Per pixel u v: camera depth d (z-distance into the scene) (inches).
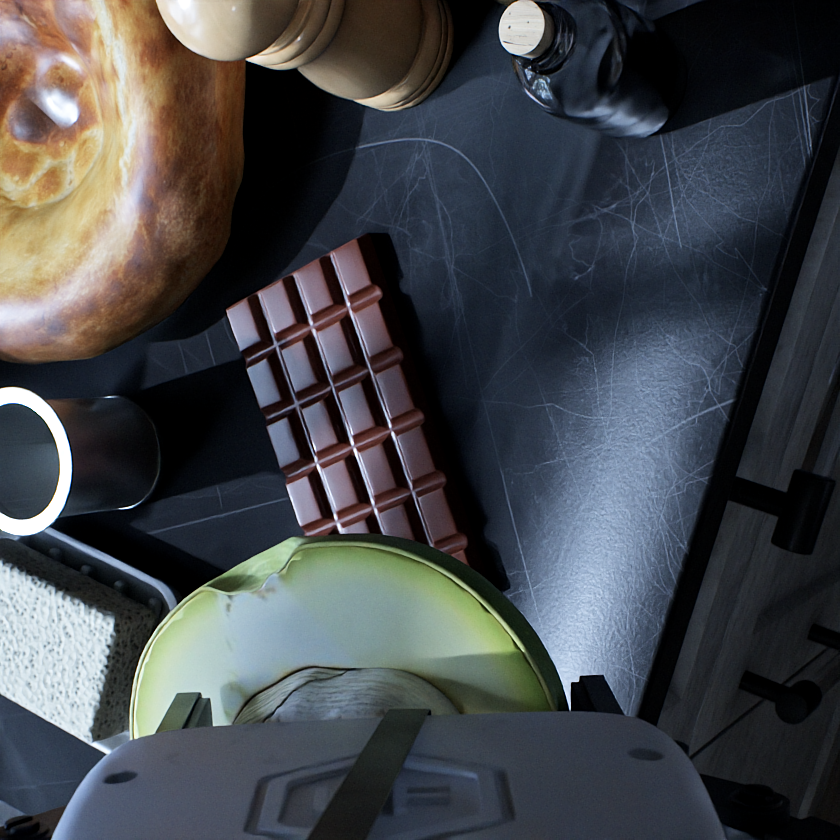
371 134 21.76
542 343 20.91
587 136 20.07
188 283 22.71
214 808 7.81
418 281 21.76
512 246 20.90
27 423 24.05
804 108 18.57
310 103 22.20
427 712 9.26
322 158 22.25
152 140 21.45
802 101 18.57
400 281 21.91
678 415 20.06
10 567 24.88
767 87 18.76
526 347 21.05
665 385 20.09
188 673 12.04
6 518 23.11
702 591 26.29
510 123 20.61
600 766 8.29
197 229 22.05
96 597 24.48
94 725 24.48
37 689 24.95
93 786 8.42
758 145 18.93
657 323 20.00
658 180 19.67
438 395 21.90
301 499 23.08
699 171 19.37
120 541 25.55
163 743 9.02
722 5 18.87
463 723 9.11
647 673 20.92
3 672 25.30
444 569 10.98
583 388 20.70
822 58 18.36
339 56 19.19
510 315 21.09
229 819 7.62
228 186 22.05
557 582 21.40
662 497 20.37
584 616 21.27
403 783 8.14
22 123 24.26
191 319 23.99
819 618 37.67
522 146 20.58
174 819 7.72
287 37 18.08
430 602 11.11
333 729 9.09
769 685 31.07
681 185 19.52
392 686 11.13
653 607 20.70
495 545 21.82
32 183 24.21
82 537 25.98
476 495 21.85
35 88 24.12
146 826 7.66
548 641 21.63
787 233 18.94
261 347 23.13
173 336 24.23
